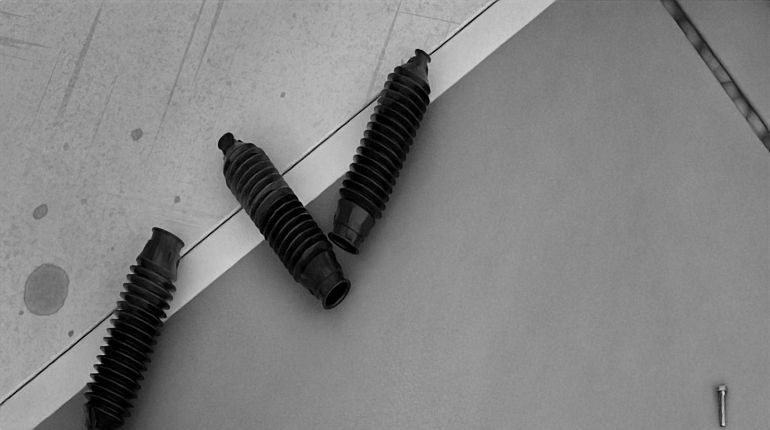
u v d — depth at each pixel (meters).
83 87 1.324
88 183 1.299
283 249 1.235
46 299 1.272
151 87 1.321
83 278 1.275
